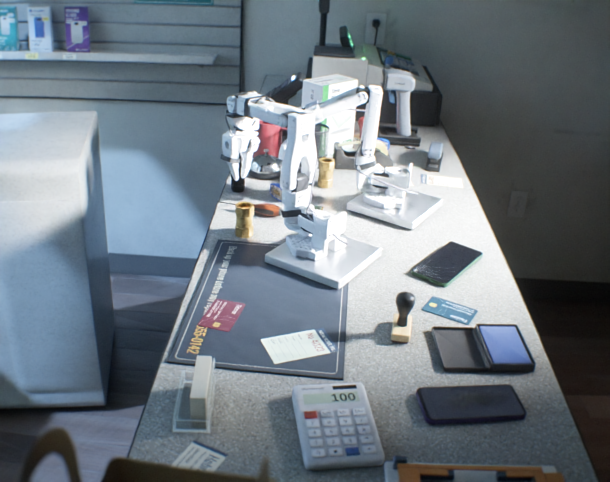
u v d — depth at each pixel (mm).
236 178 1397
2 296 1944
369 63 2067
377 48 2336
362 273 1269
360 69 2059
